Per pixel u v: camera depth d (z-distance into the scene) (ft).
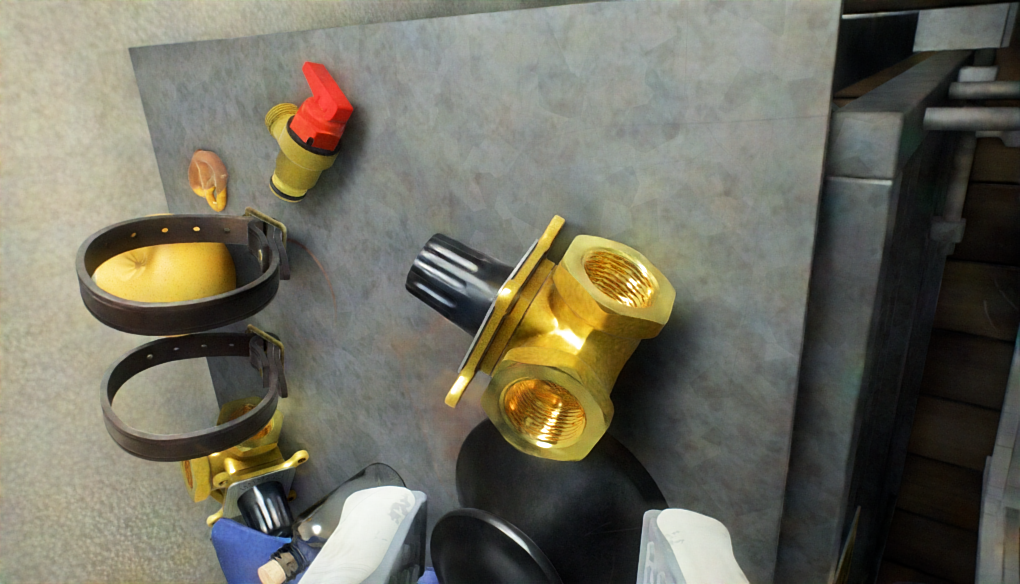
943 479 3.645
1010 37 1.346
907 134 0.820
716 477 0.940
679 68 0.780
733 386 0.876
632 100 0.828
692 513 0.356
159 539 1.850
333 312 1.373
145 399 1.749
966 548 3.697
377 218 1.192
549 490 1.011
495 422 0.840
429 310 1.190
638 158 0.850
